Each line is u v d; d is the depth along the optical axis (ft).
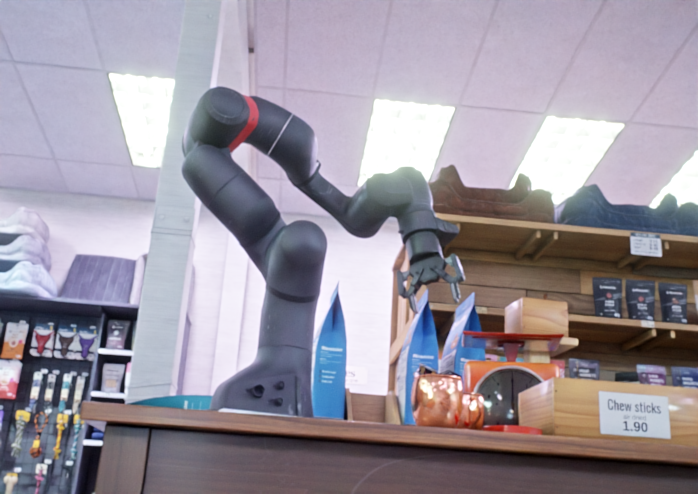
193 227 10.597
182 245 10.523
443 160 20.527
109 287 21.794
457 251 14.429
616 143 19.446
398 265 15.613
